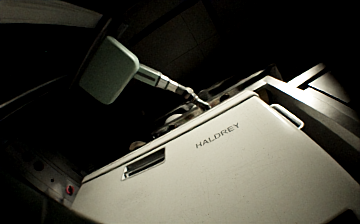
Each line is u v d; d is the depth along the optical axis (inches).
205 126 19.81
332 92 15.14
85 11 15.50
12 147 26.89
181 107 58.65
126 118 72.98
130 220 13.70
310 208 6.40
